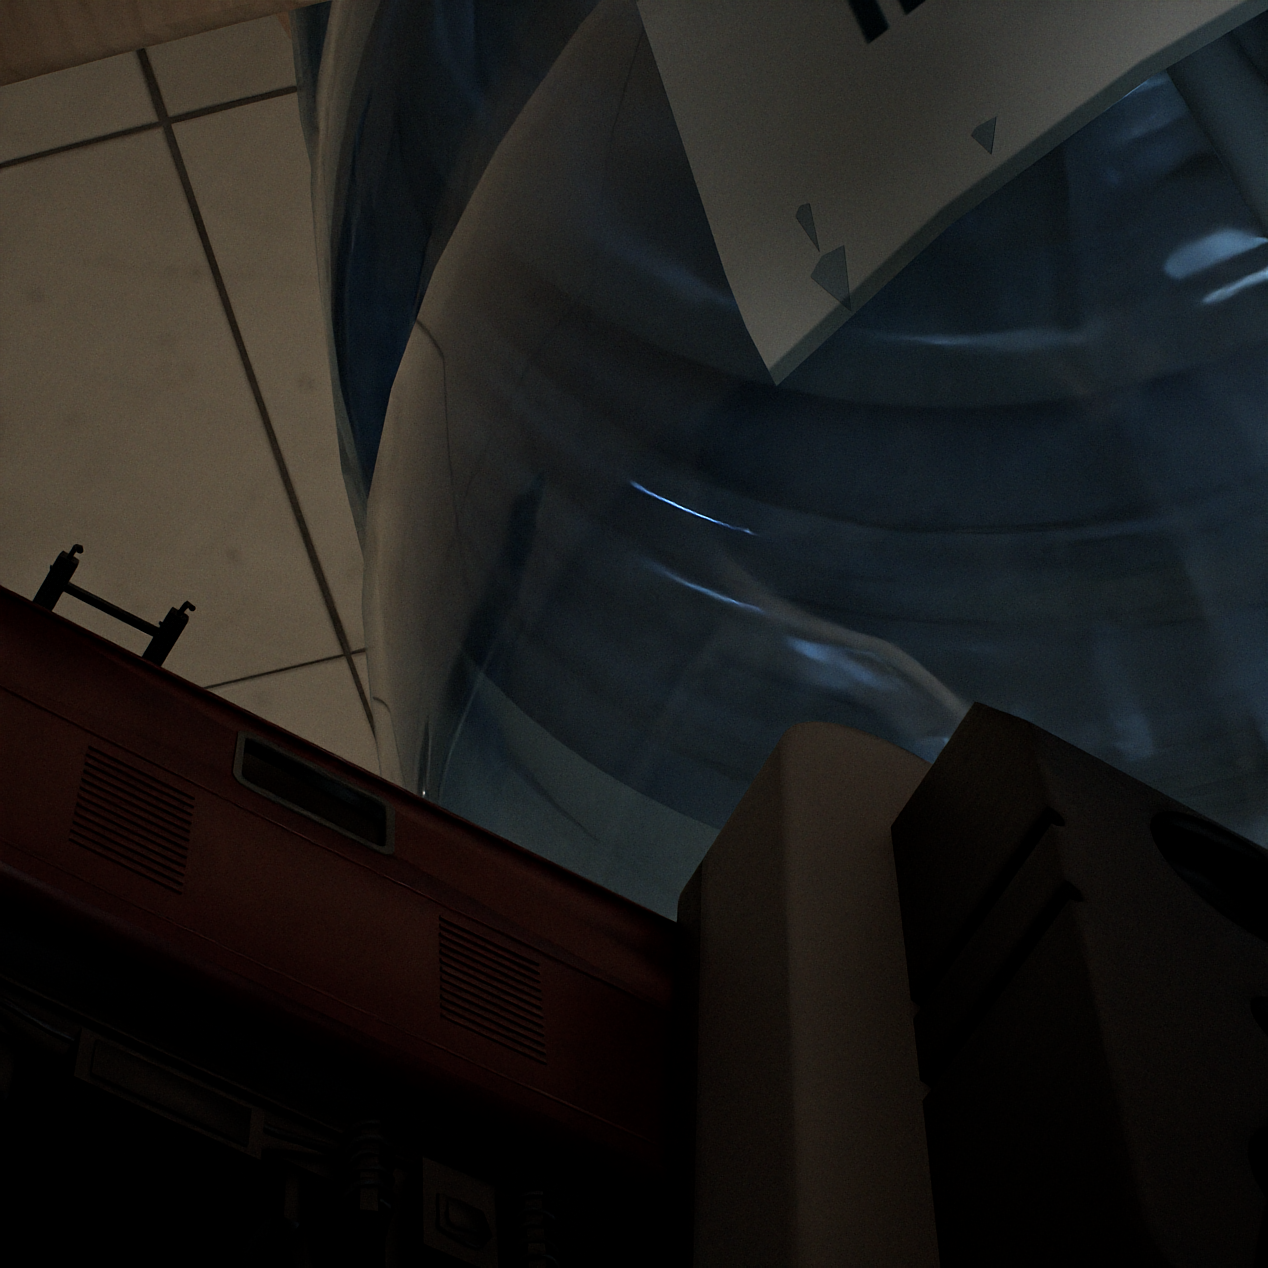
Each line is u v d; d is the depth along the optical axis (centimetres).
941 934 7.1
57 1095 6.1
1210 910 6.8
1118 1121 5.4
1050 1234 5.5
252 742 7.7
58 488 118.8
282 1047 6.8
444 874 7.7
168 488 119.9
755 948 7.2
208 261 111.3
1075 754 7.3
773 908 7.3
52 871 6.5
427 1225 6.4
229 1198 6.3
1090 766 7.2
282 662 129.1
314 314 114.3
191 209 109.3
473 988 7.3
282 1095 6.7
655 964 8.0
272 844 7.3
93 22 13.3
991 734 7.5
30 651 7.3
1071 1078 5.8
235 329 114.3
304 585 125.7
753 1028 6.9
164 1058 6.5
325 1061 6.9
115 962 6.7
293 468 120.4
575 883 8.1
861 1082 6.5
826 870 7.5
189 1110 6.2
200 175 108.1
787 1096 6.3
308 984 6.8
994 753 7.4
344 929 7.1
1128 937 6.3
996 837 7.1
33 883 6.5
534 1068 7.1
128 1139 6.2
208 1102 6.3
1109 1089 5.6
